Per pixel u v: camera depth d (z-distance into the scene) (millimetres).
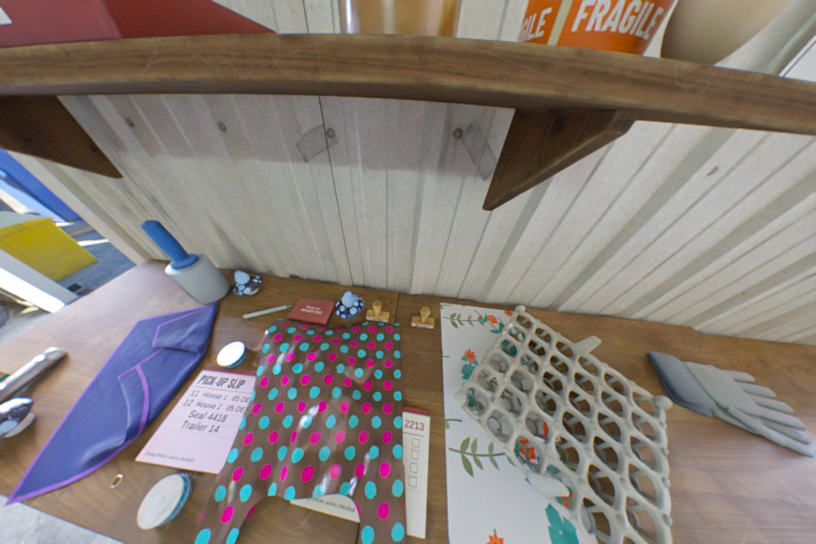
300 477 247
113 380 338
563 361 397
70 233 2074
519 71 89
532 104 151
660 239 373
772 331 492
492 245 442
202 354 382
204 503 239
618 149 285
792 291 415
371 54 92
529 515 247
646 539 230
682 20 88
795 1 172
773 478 272
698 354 444
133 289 510
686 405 348
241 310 483
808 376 430
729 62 207
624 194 327
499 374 364
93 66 105
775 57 199
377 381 371
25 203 2057
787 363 457
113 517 220
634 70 83
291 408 308
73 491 232
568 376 366
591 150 143
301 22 235
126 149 368
